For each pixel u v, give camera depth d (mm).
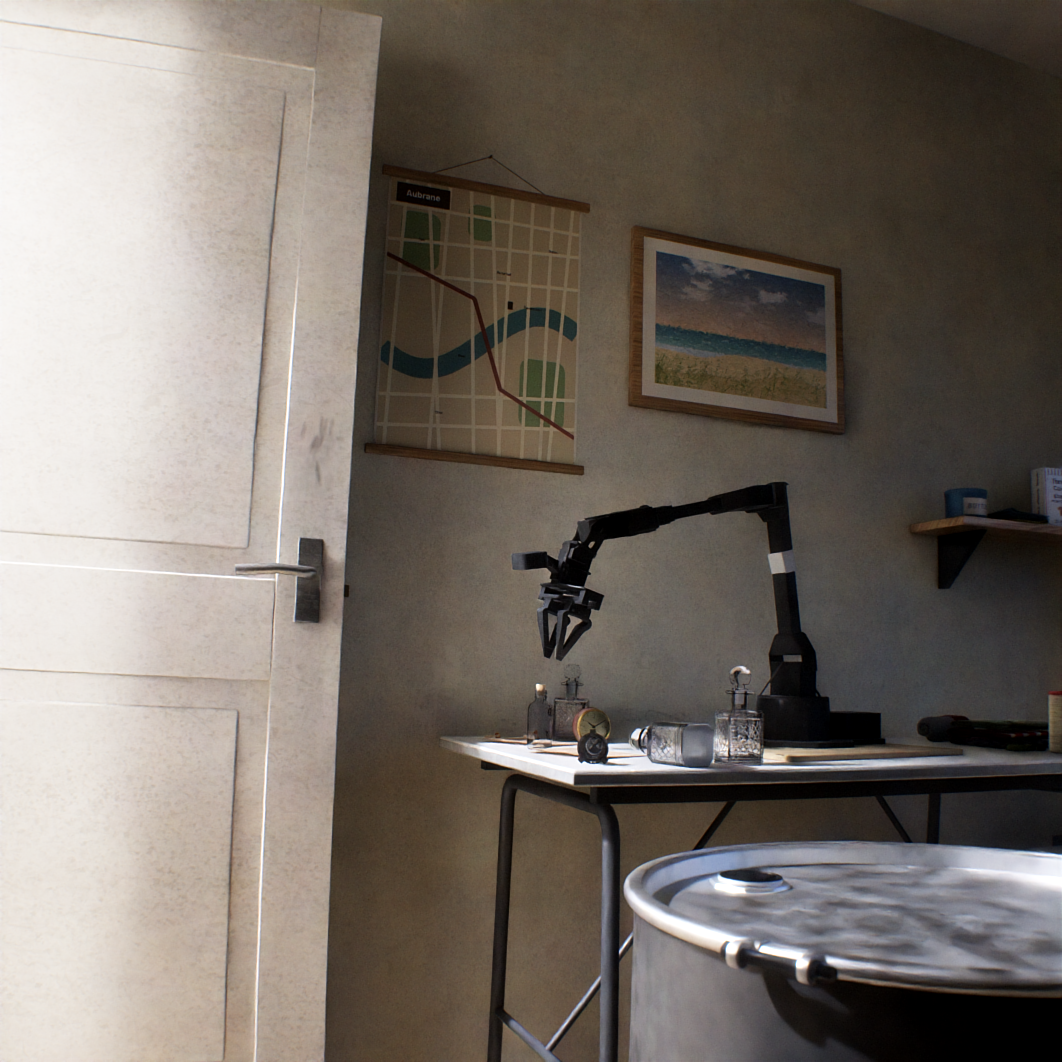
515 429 2012
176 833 1574
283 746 1639
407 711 1882
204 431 1657
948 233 2471
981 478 2418
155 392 1639
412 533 1922
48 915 1501
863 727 1822
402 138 2001
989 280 2501
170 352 1653
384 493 1912
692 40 2269
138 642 1588
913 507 2335
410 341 1958
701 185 2230
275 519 1682
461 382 1984
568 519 2034
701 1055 630
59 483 1578
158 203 1672
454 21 2068
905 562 2310
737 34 2315
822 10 2416
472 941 1876
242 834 1610
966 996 536
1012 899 805
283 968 1598
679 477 2130
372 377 1928
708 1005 630
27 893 1496
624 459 2090
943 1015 539
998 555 2411
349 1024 1782
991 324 2486
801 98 2358
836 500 2261
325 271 1747
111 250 1640
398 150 1995
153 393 1638
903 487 2331
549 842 1948
